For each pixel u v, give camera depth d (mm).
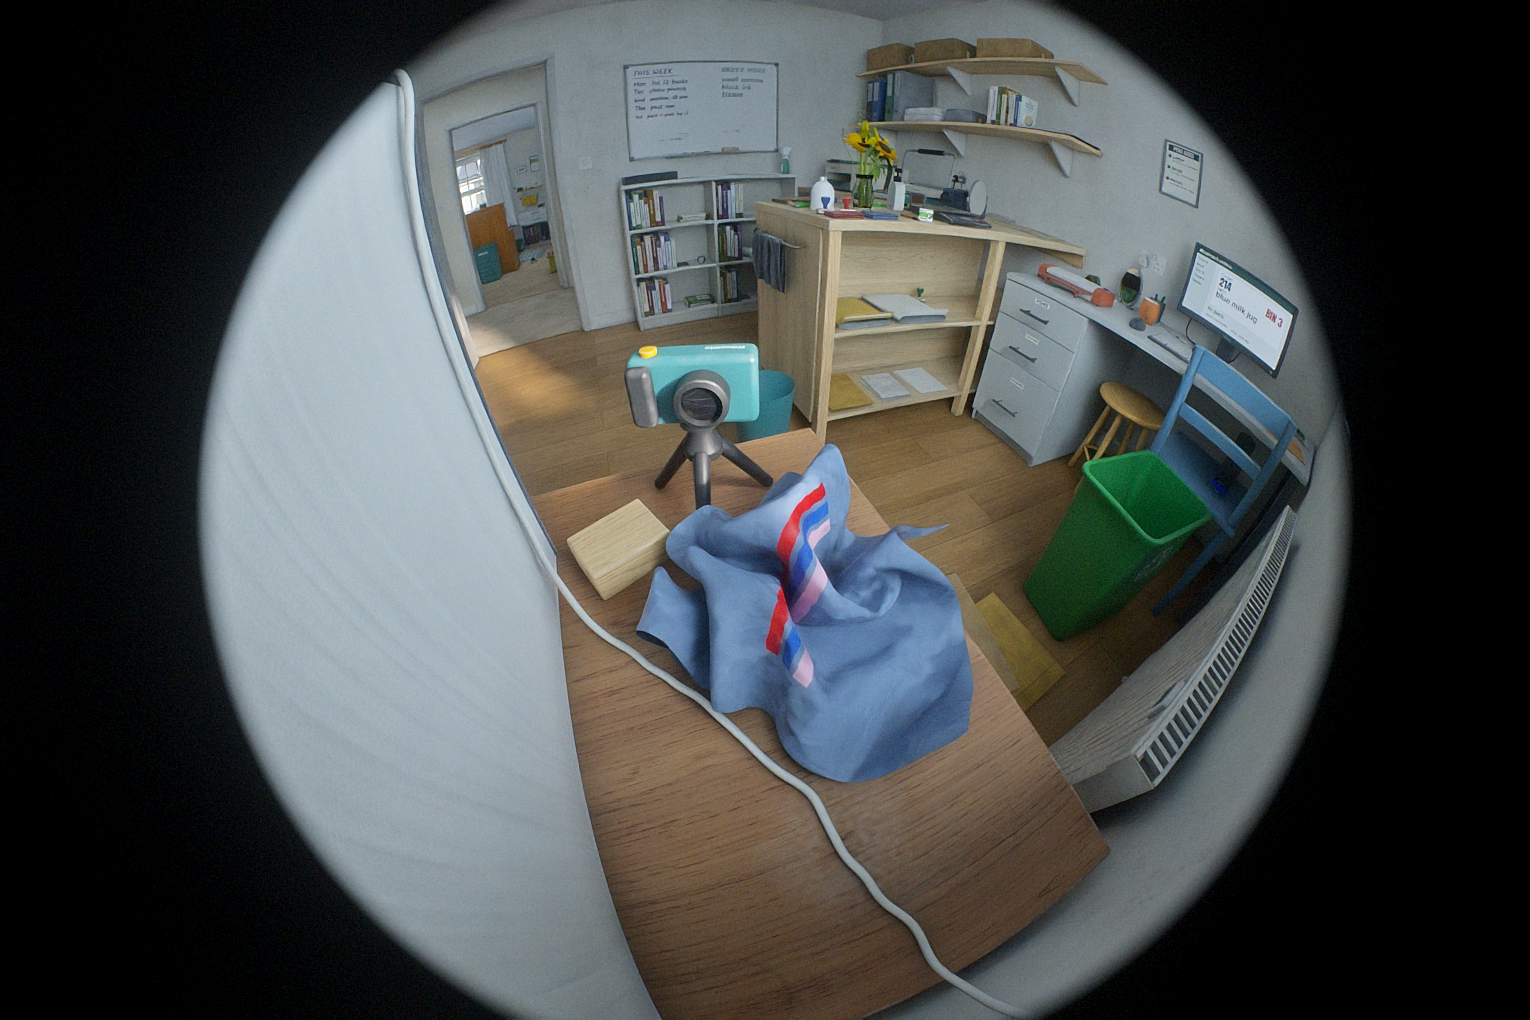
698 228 2631
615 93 1790
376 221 116
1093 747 389
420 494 159
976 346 1723
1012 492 1591
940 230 1274
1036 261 1846
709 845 222
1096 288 1239
